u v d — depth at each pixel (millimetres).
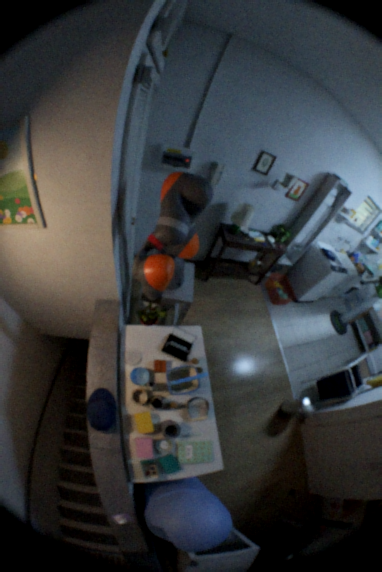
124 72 232
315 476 966
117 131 404
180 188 674
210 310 2230
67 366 2206
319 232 2149
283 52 487
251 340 2133
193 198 704
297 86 798
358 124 958
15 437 555
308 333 2478
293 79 746
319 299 3087
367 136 1043
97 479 428
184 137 1230
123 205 765
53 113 257
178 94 907
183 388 931
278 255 2189
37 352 1397
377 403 805
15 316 1069
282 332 2346
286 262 2617
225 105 1015
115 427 663
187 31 413
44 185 436
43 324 1312
